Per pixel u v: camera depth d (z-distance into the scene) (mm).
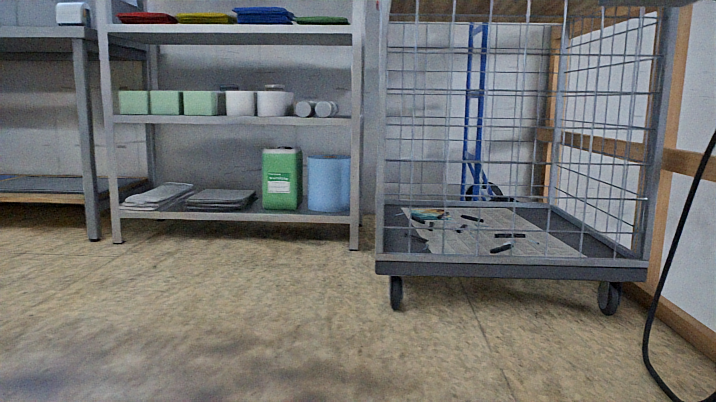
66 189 2265
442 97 2647
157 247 2098
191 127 2739
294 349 1255
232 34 2012
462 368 1175
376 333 1348
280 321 1413
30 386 1071
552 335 1349
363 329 1371
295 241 2219
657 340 1325
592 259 1378
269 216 2087
